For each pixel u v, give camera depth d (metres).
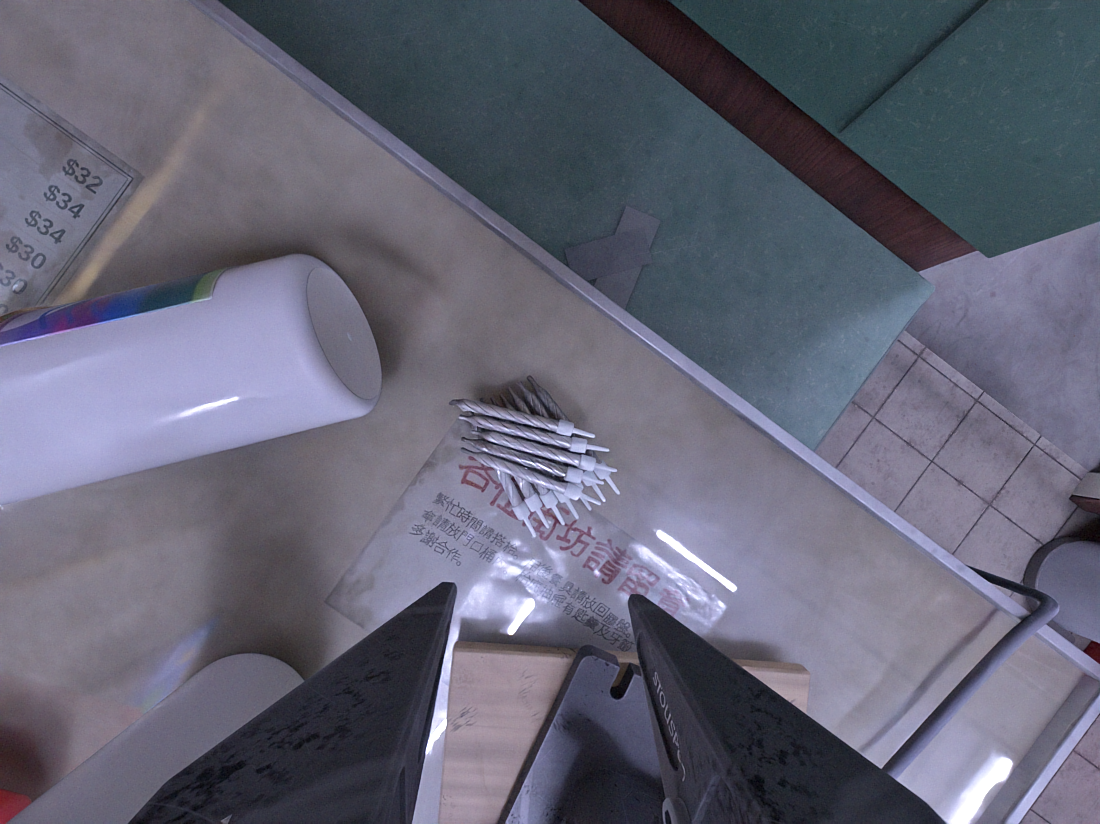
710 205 0.501
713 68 0.512
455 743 0.196
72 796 0.124
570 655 0.198
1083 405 1.005
